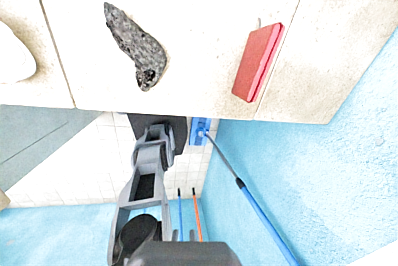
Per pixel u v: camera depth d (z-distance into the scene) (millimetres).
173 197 1855
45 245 1288
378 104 326
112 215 1597
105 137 1242
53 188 1469
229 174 1075
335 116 408
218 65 286
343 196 383
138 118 1018
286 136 574
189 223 1629
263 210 691
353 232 360
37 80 255
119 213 413
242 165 897
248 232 807
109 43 242
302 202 497
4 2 199
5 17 207
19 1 201
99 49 244
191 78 292
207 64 282
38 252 1239
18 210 1518
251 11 247
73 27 224
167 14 232
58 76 256
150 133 878
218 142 1330
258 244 718
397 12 282
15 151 484
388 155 308
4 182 454
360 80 358
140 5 222
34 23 215
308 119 399
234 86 304
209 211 1521
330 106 385
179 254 126
